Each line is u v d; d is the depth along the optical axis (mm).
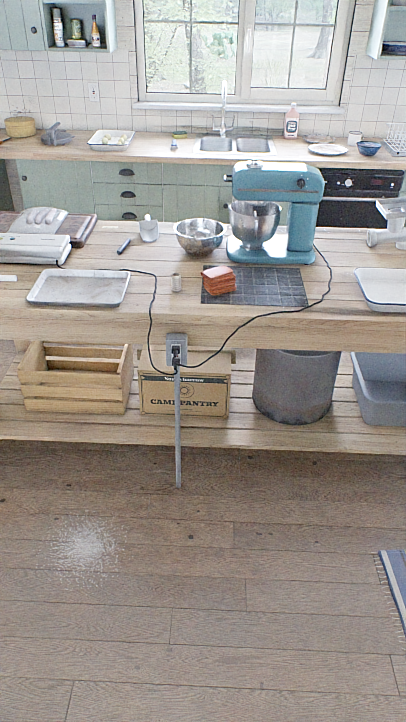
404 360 2529
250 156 3266
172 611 1843
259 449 2483
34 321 1853
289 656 1727
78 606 1852
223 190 3382
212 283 1822
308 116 3632
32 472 2346
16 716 1575
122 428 2299
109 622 1808
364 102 3567
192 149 3377
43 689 1635
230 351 2321
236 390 2523
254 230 1988
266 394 2300
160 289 1885
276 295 1857
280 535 2101
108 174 3350
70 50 3192
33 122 3570
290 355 2113
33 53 3469
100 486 2288
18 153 3255
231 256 2055
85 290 1866
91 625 1799
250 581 1939
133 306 1785
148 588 1911
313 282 1947
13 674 1669
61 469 2363
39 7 3073
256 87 3588
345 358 3090
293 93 3569
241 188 1932
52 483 2297
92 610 1841
